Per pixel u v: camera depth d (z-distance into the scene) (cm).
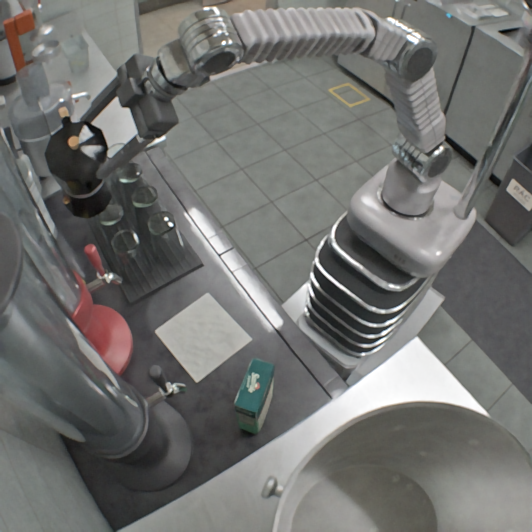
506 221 226.1
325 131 271.9
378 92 305.6
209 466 74.3
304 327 168.3
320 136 268.5
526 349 193.4
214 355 88.0
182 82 55.1
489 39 202.2
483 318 202.0
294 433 52.1
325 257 140.7
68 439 72.4
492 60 209.3
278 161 251.7
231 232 218.9
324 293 144.8
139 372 83.7
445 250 118.7
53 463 59.2
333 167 253.0
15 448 47.7
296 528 44.3
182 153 249.4
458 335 196.4
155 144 124.2
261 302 97.2
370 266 132.2
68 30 170.2
